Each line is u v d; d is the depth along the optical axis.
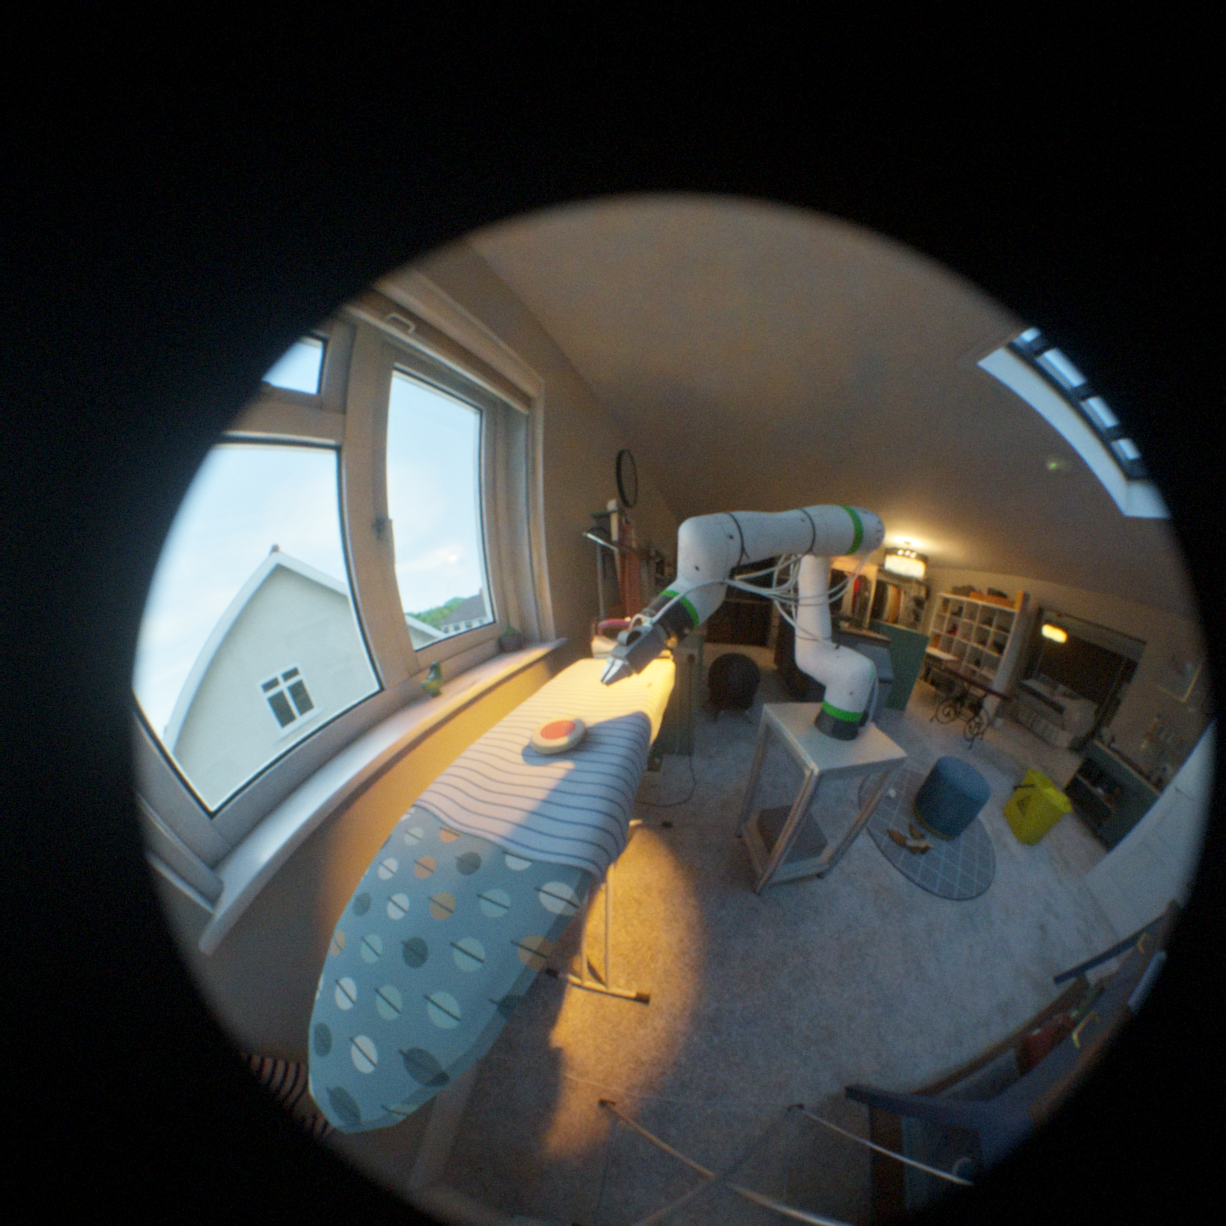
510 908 0.197
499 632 0.885
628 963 0.760
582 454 0.819
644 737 0.494
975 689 2.478
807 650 0.758
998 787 1.326
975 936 0.541
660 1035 0.530
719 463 1.624
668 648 1.490
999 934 0.478
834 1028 0.470
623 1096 0.333
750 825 1.176
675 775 1.712
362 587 0.306
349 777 0.253
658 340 0.351
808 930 0.832
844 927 0.810
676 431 1.135
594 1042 0.489
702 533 0.344
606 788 0.354
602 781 0.363
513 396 0.357
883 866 1.025
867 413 0.563
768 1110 0.269
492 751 0.419
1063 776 1.185
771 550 0.393
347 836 0.244
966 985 0.387
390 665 0.440
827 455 1.143
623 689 0.650
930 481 0.897
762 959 0.757
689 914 0.944
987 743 1.952
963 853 0.939
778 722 0.803
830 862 0.960
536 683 0.920
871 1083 0.250
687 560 0.398
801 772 1.715
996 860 0.814
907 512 1.585
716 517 0.346
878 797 0.719
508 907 0.198
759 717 2.392
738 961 0.761
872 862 1.059
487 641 0.820
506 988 0.136
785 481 1.807
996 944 0.450
